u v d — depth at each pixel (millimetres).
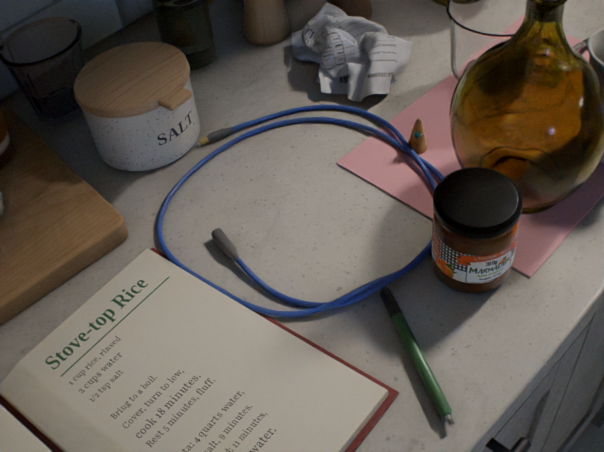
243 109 759
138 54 706
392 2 876
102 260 635
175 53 700
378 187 662
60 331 567
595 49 619
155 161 698
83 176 713
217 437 494
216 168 701
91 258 628
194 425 501
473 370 526
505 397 508
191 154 719
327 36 748
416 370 532
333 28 757
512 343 538
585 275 573
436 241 556
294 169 690
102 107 653
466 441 489
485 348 538
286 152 707
